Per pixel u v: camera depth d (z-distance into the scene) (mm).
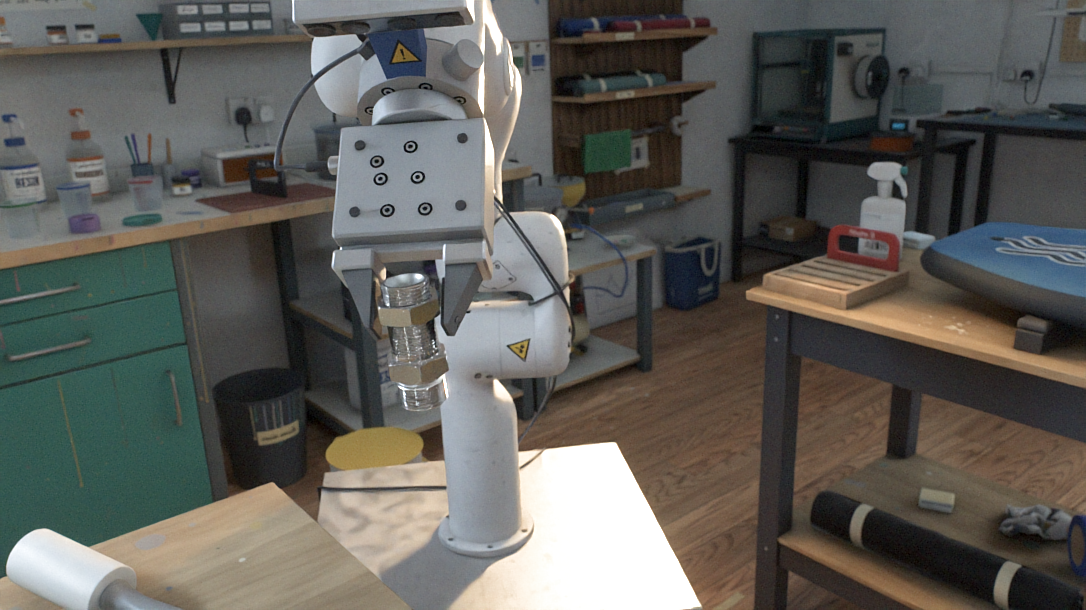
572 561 1100
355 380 2927
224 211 2317
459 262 478
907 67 4245
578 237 3533
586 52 3685
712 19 4191
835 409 3127
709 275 4225
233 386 2805
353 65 603
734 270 4613
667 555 1105
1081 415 1404
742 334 3886
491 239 506
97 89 2603
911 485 2149
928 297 1745
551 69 3636
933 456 2776
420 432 3073
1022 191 4002
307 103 3020
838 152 3955
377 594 802
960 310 1665
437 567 1098
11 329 2028
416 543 1150
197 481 2393
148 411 2269
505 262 1027
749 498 2578
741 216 4524
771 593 2007
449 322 470
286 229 2975
